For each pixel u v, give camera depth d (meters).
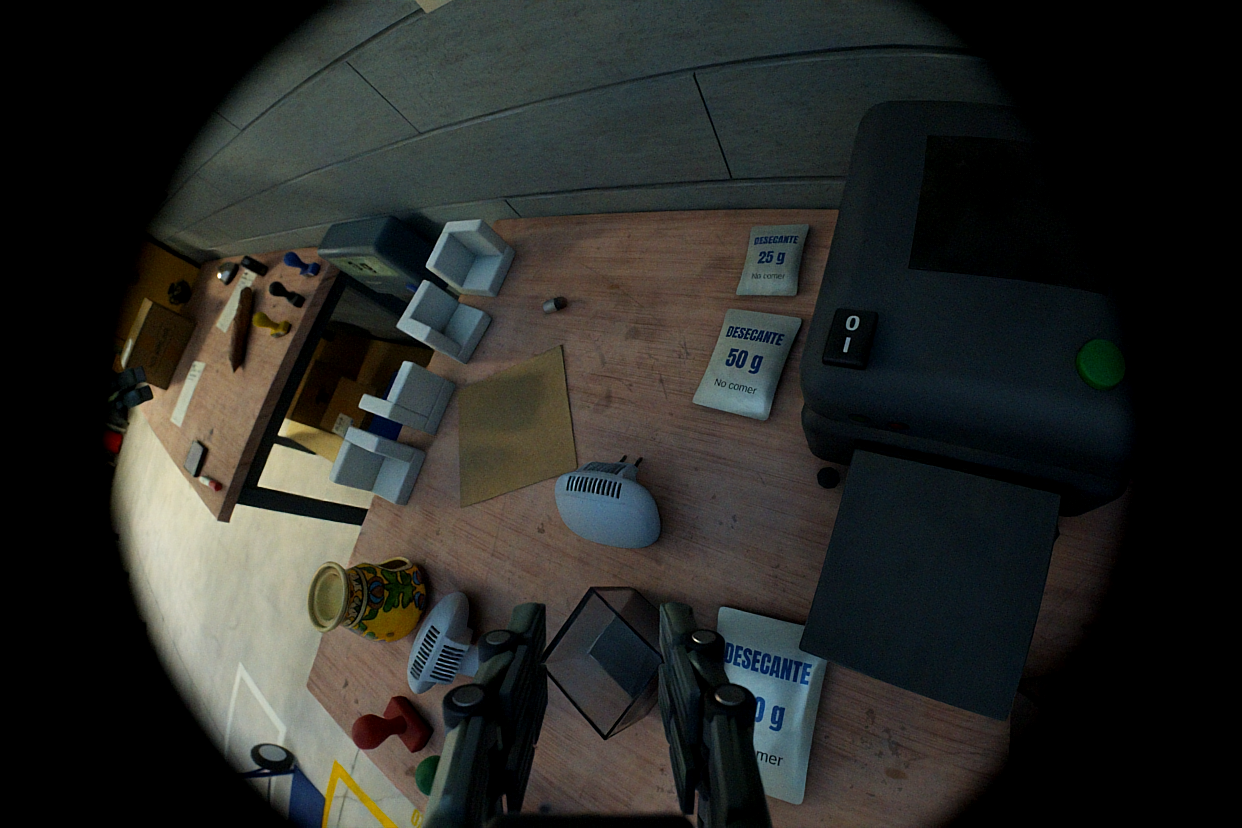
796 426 0.393
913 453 0.263
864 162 0.262
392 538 0.572
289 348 0.968
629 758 0.364
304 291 1.021
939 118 0.245
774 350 0.411
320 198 0.816
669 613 0.180
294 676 1.871
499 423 0.548
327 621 0.433
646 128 0.432
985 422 0.200
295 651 1.916
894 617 0.253
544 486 0.491
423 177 0.644
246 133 0.637
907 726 0.289
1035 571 0.226
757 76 0.338
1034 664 0.264
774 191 0.456
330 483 2.158
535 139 0.497
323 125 0.575
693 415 0.439
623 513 0.376
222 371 1.138
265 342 1.041
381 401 0.548
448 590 0.505
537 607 0.182
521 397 0.545
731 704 0.121
